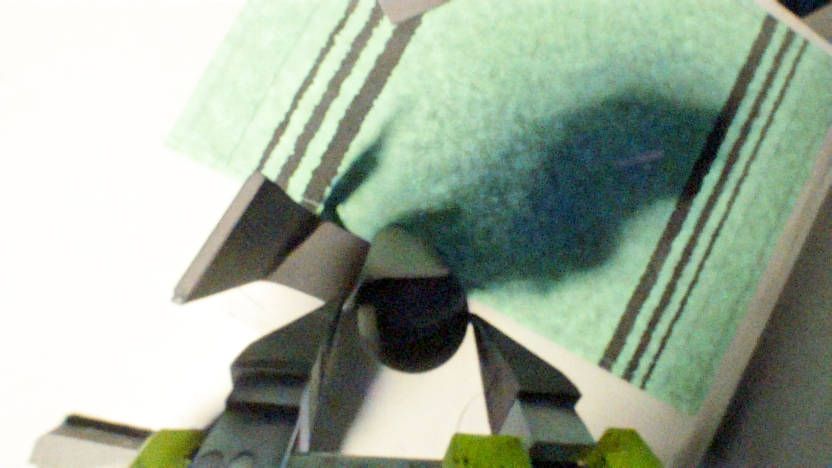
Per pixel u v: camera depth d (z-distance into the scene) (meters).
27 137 0.157
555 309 0.194
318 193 0.173
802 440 0.189
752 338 0.221
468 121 0.185
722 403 0.218
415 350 0.121
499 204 0.188
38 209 0.158
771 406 0.208
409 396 0.187
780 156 0.216
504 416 0.100
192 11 0.167
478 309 0.192
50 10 0.157
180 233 0.168
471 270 0.186
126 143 0.163
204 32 0.168
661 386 0.207
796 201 0.224
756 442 0.206
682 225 0.206
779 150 0.215
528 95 0.189
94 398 0.164
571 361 0.202
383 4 0.169
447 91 0.182
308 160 0.172
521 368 0.104
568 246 0.195
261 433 0.073
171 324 0.168
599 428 0.205
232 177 0.167
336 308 0.129
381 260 0.132
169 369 0.168
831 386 0.189
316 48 0.172
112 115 0.162
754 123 0.212
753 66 0.211
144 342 0.167
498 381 0.110
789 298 0.227
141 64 0.164
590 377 0.204
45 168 0.159
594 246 0.198
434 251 0.154
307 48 0.171
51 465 0.153
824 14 0.298
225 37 0.165
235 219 0.082
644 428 0.210
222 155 0.166
